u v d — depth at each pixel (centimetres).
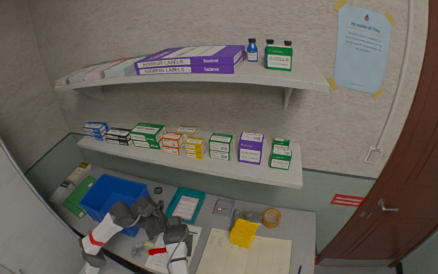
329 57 50.3
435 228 59.4
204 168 69.4
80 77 64.4
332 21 42.6
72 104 113.5
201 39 63.3
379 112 51.8
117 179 109.3
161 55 55.5
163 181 126.5
